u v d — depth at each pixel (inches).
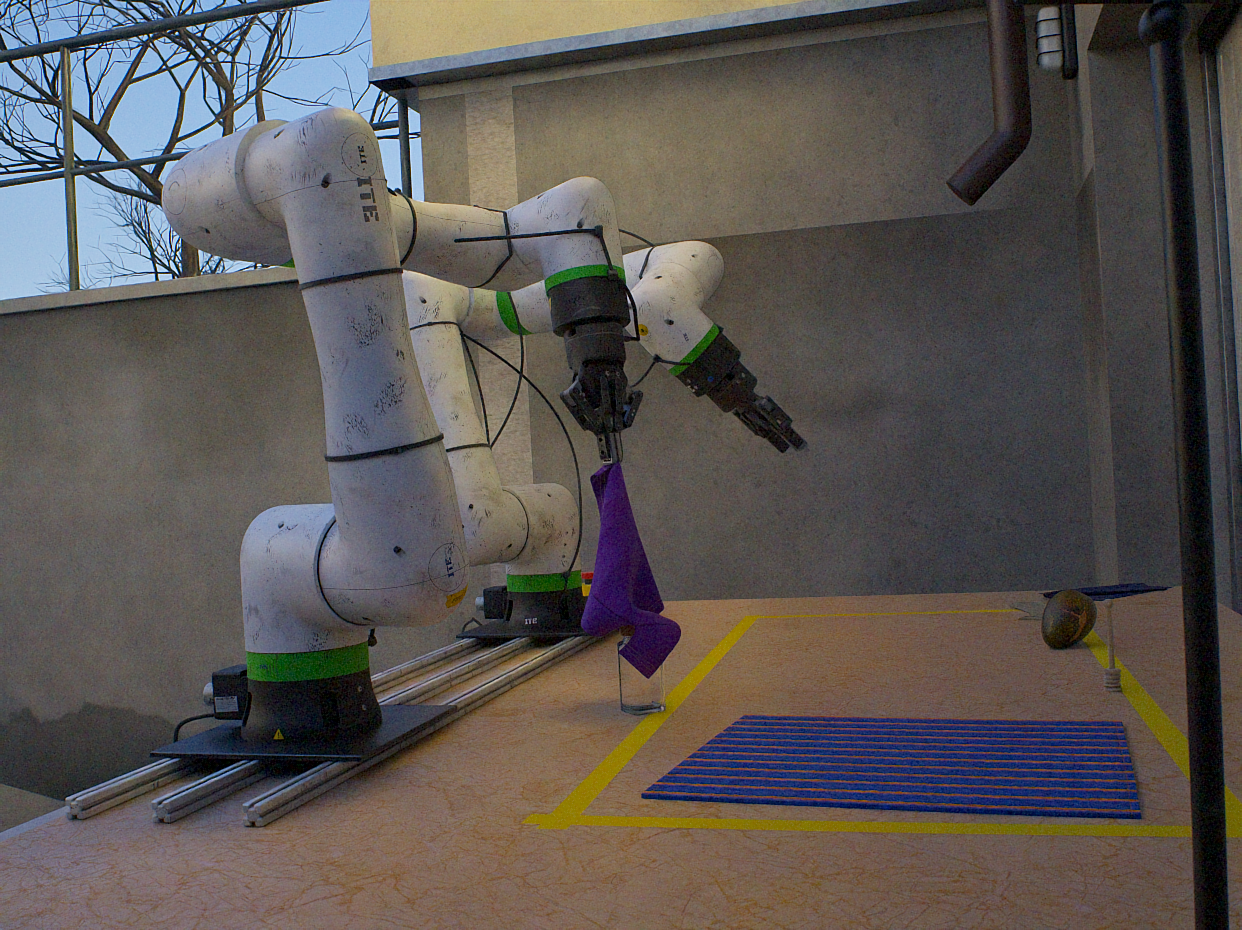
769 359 131.92
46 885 36.15
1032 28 124.14
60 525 156.34
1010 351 125.36
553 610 82.50
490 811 42.14
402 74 137.83
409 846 38.56
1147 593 90.44
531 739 53.21
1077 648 68.33
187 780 48.74
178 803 42.95
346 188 44.63
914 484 128.14
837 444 130.17
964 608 88.31
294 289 146.78
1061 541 124.37
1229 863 32.49
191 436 150.91
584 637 79.73
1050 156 123.94
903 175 127.85
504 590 85.31
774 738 50.17
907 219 127.83
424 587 46.45
